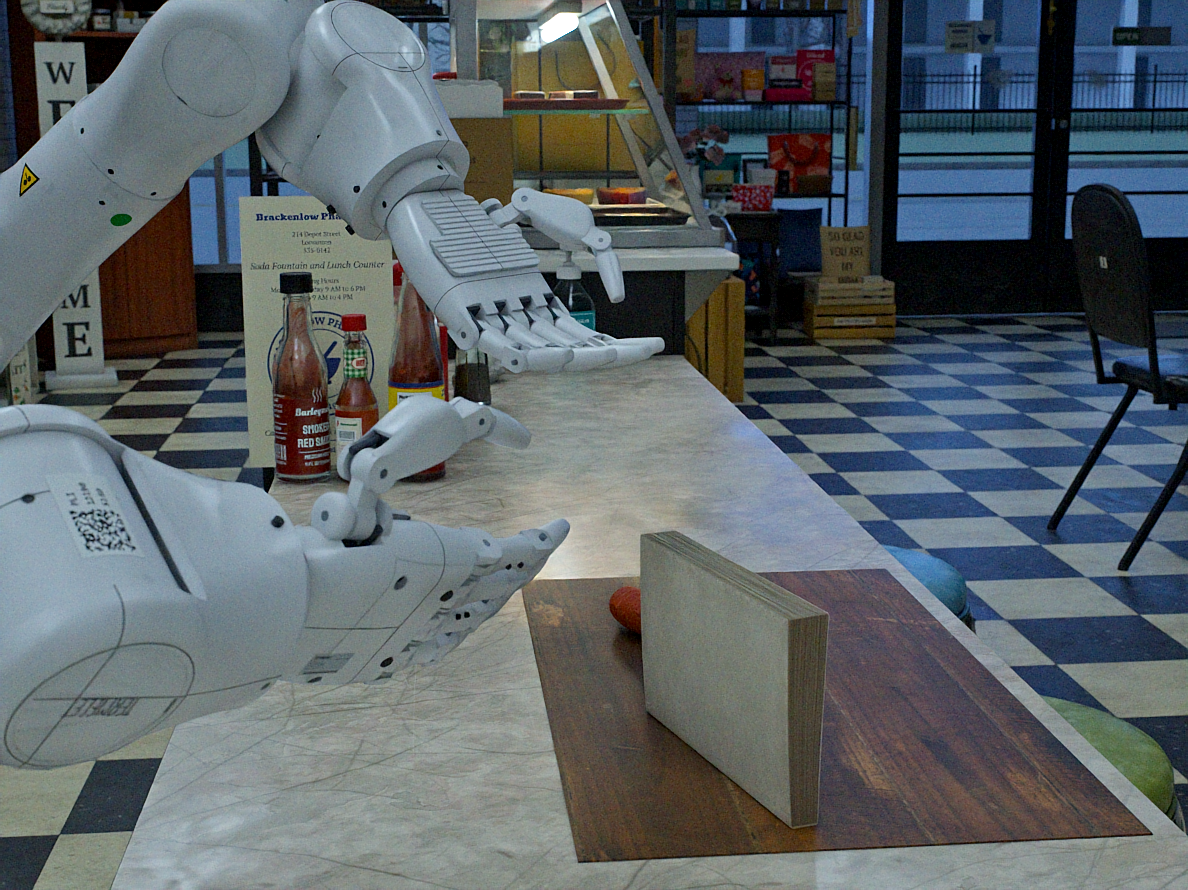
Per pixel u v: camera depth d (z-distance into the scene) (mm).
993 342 7991
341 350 1642
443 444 629
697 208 2481
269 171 3384
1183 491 4893
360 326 1557
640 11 3066
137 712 525
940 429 5852
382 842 804
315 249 1627
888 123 8707
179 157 991
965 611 2460
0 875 2480
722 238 6413
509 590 716
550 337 924
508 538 689
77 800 2748
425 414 620
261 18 931
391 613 636
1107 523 4524
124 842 2589
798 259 8560
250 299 1626
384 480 612
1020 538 4373
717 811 834
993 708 974
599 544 1350
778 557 1308
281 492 1540
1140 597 3844
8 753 504
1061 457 5375
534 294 946
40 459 523
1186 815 2664
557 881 762
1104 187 4048
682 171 2468
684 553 908
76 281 1078
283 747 924
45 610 486
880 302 8104
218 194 8418
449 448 632
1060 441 5631
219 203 8427
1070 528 4473
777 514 1446
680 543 929
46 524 507
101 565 503
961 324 8655
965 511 4668
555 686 1016
